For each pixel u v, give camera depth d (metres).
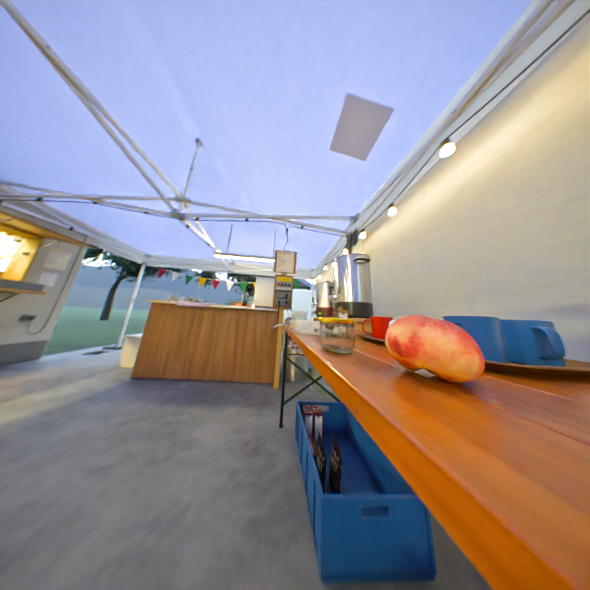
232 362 1.794
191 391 1.494
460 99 0.764
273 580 0.455
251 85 1.019
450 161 0.791
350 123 0.999
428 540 0.494
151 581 0.439
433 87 0.774
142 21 0.984
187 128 1.624
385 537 0.488
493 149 0.630
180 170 1.952
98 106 0.810
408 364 0.192
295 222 1.614
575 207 0.444
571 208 0.451
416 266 0.939
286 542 0.533
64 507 0.584
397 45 0.702
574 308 0.432
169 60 1.116
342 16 0.682
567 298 0.443
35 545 0.489
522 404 0.134
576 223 0.440
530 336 0.294
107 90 1.200
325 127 1.061
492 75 0.617
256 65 0.922
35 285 1.795
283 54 0.838
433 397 0.136
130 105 1.317
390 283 1.144
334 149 1.163
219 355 1.793
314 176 1.427
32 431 0.913
